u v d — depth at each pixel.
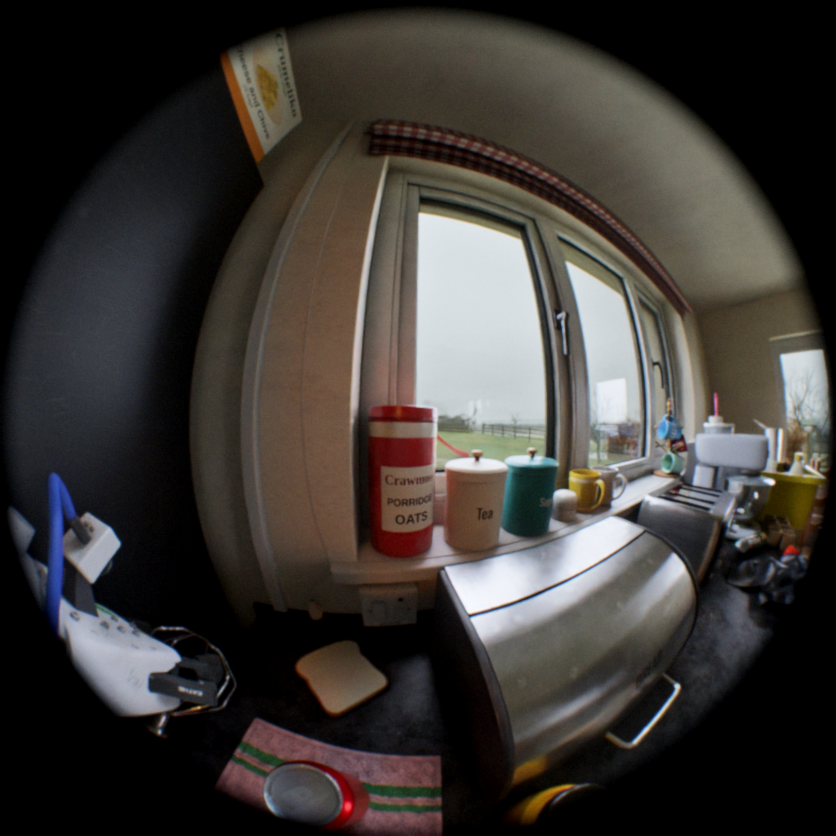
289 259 0.258
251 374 0.240
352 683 0.146
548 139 0.247
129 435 0.100
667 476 0.483
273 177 0.233
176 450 0.176
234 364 0.248
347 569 0.256
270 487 0.260
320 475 0.273
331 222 0.268
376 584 0.266
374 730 0.081
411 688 0.152
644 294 0.647
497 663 0.097
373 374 0.399
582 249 0.553
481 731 0.053
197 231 0.126
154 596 0.077
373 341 0.398
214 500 0.240
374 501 0.309
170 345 0.152
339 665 0.173
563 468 0.498
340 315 0.277
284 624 0.234
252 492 0.240
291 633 0.219
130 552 0.071
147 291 0.092
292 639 0.207
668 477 0.478
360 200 0.276
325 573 0.272
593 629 0.102
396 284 0.406
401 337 0.421
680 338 0.622
